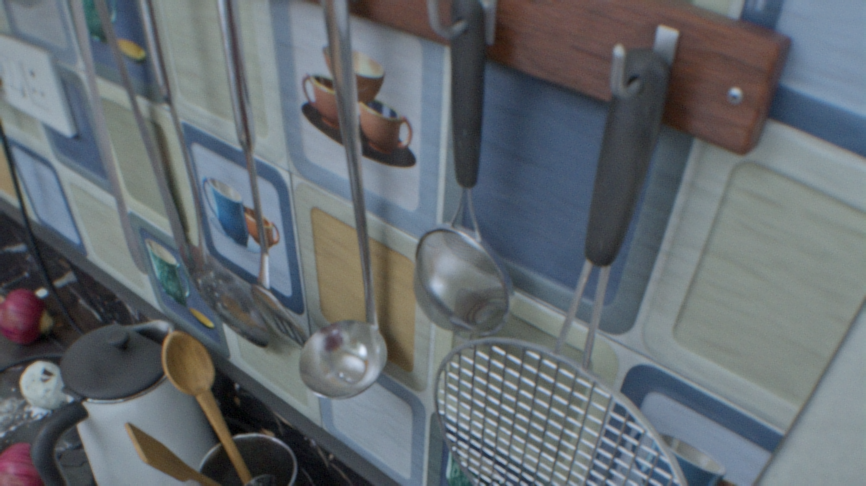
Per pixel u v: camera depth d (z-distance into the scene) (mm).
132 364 771
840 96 278
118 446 801
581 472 541
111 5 599
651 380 443
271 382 836
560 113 378
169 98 558
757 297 364
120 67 615
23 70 776
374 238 548
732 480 447
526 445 569
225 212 678
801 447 404
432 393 618
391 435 713
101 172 816
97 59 671
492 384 553
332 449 797
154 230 807
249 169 542
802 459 408
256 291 639
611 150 327
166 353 735
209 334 879
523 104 390
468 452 586
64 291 1134
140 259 734
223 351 878
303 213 592
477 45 345
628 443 490
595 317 397
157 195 754
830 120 286
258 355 817
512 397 546
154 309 948
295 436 842
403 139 467
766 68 277
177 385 750
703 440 444
